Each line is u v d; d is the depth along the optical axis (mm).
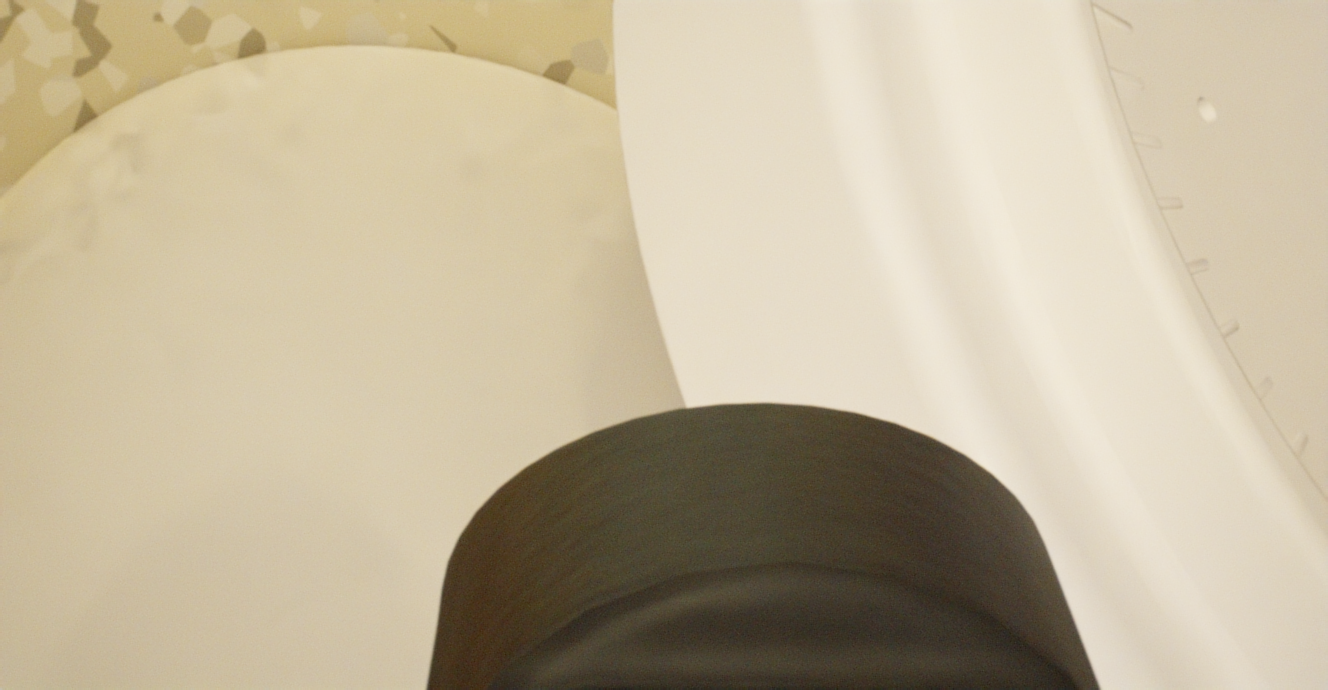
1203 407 144
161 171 198
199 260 180
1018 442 143
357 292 176
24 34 223
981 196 149
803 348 148
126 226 188
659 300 154
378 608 143
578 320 181
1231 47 165
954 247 146
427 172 196
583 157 210
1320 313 160
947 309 144
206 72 222
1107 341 146
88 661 137
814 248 147
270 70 218
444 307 176
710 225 152
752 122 151
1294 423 154
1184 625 146
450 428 162
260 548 147
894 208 145
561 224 194
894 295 144
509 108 214
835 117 147
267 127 204
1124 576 145
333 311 173
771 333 149
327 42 224
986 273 147
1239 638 146
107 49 224
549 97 220
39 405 163
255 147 199
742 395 150
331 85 213
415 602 145
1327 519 145
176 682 136
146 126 211
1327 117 170
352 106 208
